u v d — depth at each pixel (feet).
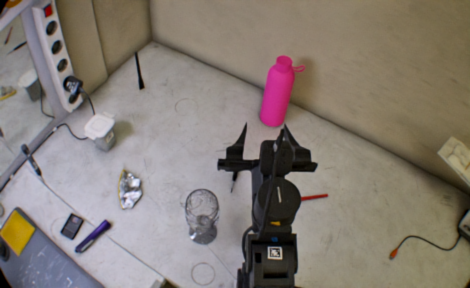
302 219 2.750
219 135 3.187
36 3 2.146
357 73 2.872
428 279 2.469
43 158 2.848
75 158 2.889
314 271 2.492
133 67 3.645
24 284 2.064
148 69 3.641
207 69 3.710
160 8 3.533
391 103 2.885
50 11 2.207
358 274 2.492
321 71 3.064
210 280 2.390
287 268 1.575
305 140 3.240
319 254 2.578
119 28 3.336
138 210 2.666
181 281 2.363
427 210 2.878
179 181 2.862
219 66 3.709
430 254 2.612
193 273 2.409
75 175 2.788
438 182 3.076
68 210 2.585
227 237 2.606
